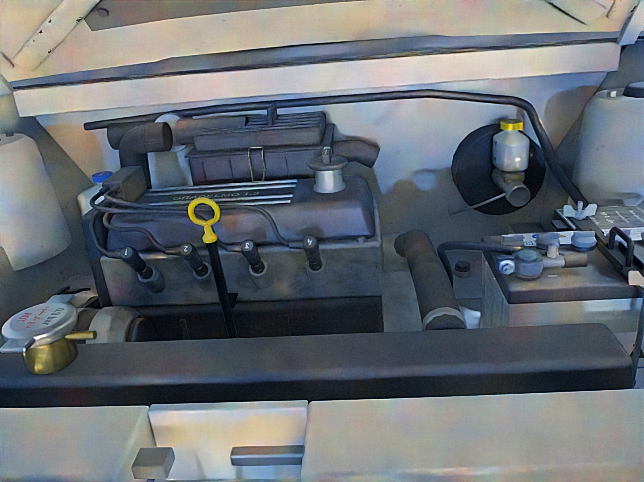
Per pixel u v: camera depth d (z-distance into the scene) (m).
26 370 0.467
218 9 0.971
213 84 1.118
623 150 0.851
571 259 0.530
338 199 0.805
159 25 1.008
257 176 0.980
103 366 0.464
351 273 0.809
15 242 0.967
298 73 1.101
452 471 0.333
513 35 1.079
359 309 0.821
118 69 1.134
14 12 0.944
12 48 1.023
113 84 1.128
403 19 1.010
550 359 0.423
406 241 0.720
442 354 0.441
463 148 1.174
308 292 0.826
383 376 0.430
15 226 0.962
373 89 1.183
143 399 0.452
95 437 0.384
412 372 0.428
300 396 0.442
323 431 0.372
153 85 1.125
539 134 1.027
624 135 0.845
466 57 1.071
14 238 0.965
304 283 0.820
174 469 0.427
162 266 0.821
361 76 1.097
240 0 0.954
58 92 1.141
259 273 0.786
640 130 0.830
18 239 0.969
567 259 0.531
